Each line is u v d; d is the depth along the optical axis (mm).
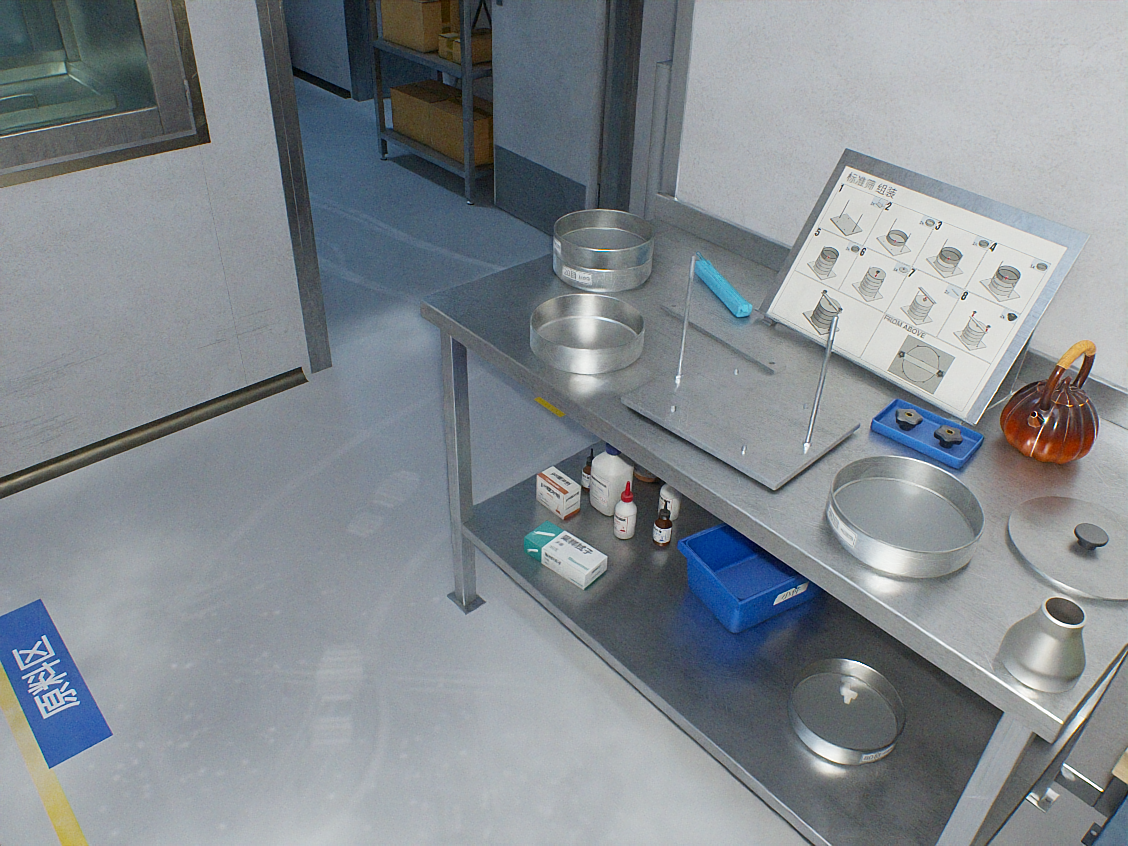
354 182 4434
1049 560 1174
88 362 2495
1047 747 1592
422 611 2177
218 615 2147
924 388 1483
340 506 2479
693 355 1592
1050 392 1294
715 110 1872
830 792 1512
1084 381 1358
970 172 1512
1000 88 1424
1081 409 1313
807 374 1552
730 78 1814
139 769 1806
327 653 2064
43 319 2360
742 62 1777
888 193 1572
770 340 1643
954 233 1486
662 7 3308
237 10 2328
